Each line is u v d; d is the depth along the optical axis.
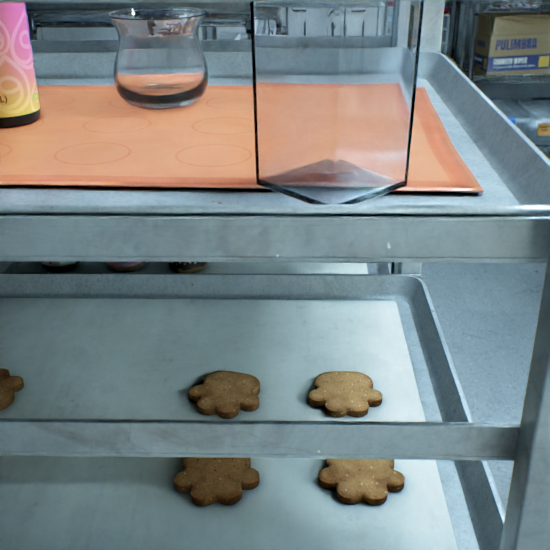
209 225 0.394
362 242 0.396
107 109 0.669
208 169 0.517
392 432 0.448
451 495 0.608
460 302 3.317
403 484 0.609
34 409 0.711
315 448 0.455
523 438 0.435
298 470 0.632
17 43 0.594
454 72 0.712
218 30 3.965
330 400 0.705
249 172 0.510
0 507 0.596
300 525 0.576
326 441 0.452
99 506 0.596
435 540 0.562
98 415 0.702
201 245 0.399
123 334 0.833
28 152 0.555
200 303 0.896
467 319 3.183
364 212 0.395
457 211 0.394
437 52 0.808
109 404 0.717
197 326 0.847
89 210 0.399
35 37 1.451
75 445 0.458
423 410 0.710
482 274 3.563
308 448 0.455
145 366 0.775
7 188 0.496
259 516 0.585
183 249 0.400
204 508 0.593
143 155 0.547
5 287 0.924
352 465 0.624
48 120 0.637
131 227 0.395
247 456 0.459
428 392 0.736
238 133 0.596
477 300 3.332
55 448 0.460
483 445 0.451
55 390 0.739
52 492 0.611
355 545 0.558
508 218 0.388
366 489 0.598
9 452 0.462
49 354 0.797
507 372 2.824
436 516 0.584
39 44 0.906
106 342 0.818
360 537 0.565
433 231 0.392
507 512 0.466
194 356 0.792
